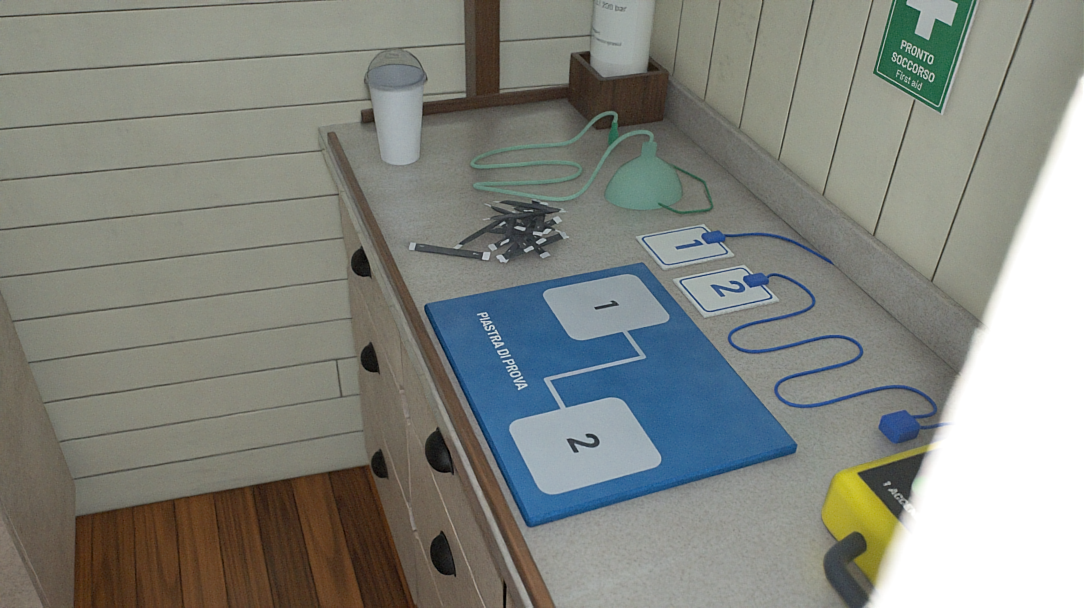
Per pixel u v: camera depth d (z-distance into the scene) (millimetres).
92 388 1853
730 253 1242
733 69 1404
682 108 1537
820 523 869
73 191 1657
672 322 1094
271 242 1814
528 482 878
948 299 1058
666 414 963
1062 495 147
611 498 869
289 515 1991
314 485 2063
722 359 1041
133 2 1512
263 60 1624
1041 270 142
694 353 1048
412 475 1413
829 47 1186
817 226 1251
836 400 1008
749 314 1137
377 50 1673
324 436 2055
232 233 1782
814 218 1254
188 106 1632
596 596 793
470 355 1029
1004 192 968
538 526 853
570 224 1295
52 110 1570
